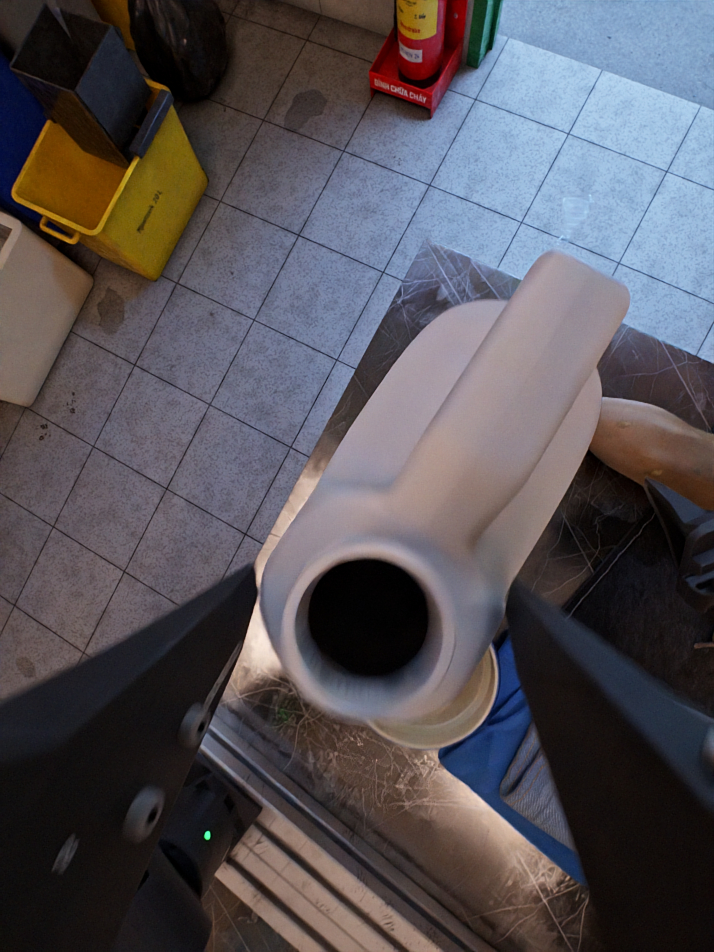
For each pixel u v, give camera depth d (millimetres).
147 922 196
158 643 69
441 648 81
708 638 311
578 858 68
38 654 1273
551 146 1132
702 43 1089
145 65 1186
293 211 1223
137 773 64
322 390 1189
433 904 327
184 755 77
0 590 1300
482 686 262
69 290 1236
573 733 69
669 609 316
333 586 249
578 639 74
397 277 1174
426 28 999
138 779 64
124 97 944
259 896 312
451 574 100
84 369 1293
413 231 1173
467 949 313
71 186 1148
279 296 1218
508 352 89
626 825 56
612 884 59
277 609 100
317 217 1213
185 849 255
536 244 1126
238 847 315
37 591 1282
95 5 1203
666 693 61
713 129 1077
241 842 316
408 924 297
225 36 1232
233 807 308
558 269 92
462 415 87
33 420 1309
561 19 1143
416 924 300
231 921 354
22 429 1313
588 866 65
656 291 1081
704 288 1065
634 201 1097
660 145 1094
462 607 99
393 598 247
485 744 306
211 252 1252
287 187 1229
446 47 1146
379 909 300
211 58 1173
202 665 79
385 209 1187
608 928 60
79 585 1264
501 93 1157
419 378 134
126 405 1268
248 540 1199
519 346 89
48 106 956
